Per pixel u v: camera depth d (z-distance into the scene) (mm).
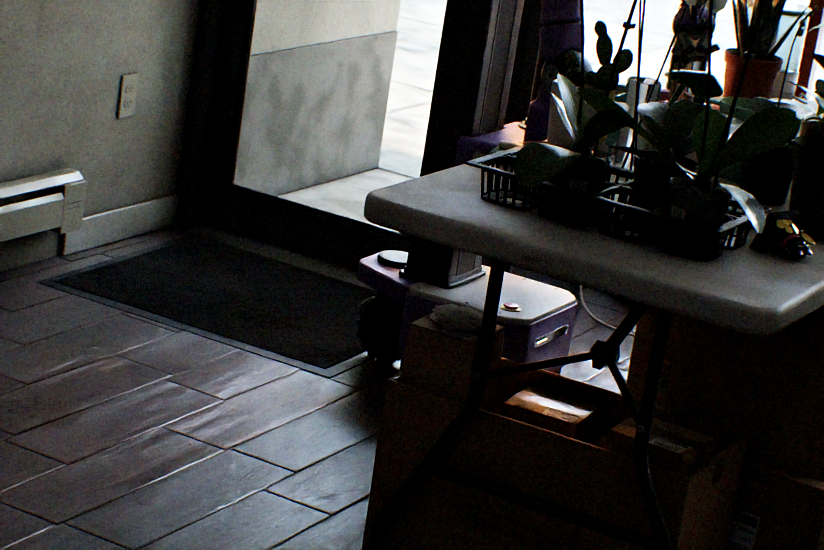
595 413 4035
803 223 3859
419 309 4907
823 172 3814
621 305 5924
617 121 3644
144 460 4373
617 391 5221
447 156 4898
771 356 3974
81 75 5485
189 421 4616
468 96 4845
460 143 4849
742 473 4009
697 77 3941
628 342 5611
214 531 4090
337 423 4735
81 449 4380
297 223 5892
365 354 5197
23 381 4699
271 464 4452
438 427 3914
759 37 4679
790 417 3978
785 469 4002
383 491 3997
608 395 4065
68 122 5490
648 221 3631
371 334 5168
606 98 3607
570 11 4761
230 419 4663
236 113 5944
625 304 5939
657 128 3717
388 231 5772
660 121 3834
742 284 3500
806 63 5657
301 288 5620
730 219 3649
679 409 4082
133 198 5837
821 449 3962
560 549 3840
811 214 3845
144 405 4668
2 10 5143
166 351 5020
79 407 4600
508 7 4852
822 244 3832
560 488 3818
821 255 3756
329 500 4316
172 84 5855
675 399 4082
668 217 3584
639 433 3651
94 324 5128
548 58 4775
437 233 3633
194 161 5965
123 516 4094
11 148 5313
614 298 5979
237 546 4040
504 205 3754
